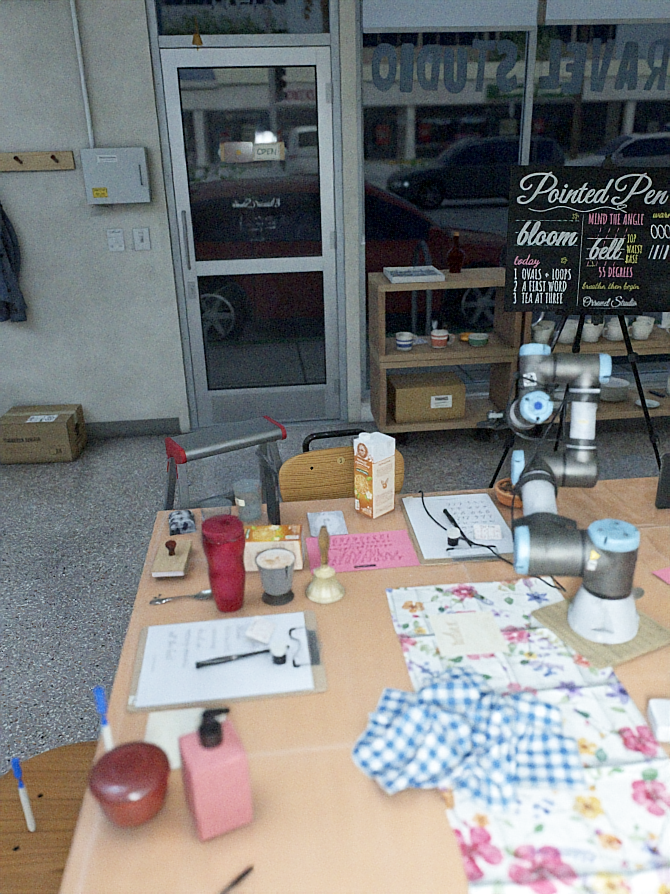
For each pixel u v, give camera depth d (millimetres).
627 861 996
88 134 3923
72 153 3939
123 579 3078
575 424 1567
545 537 1383
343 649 1422
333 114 4054
